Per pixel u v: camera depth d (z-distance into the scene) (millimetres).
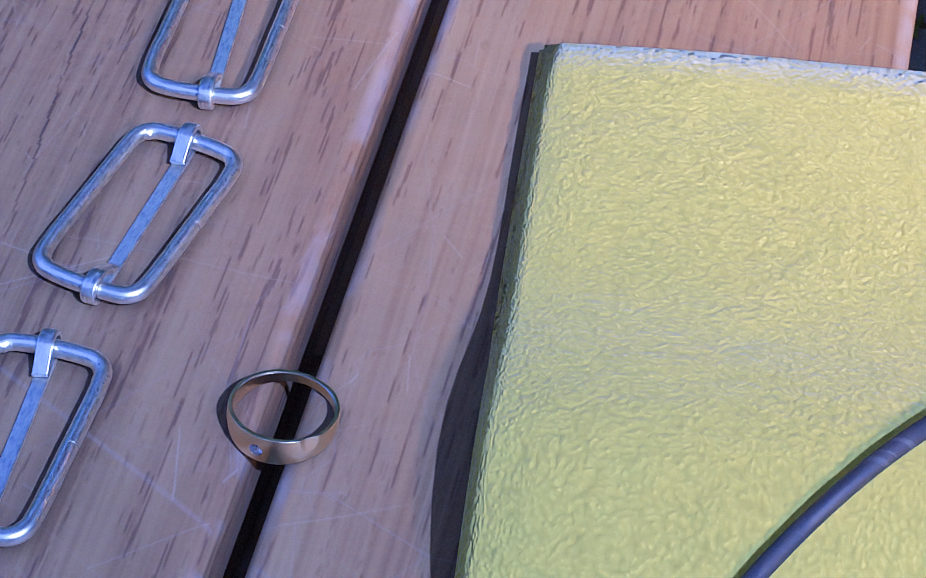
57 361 465
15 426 453
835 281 470
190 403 458
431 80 523
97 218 491
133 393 460
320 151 506
